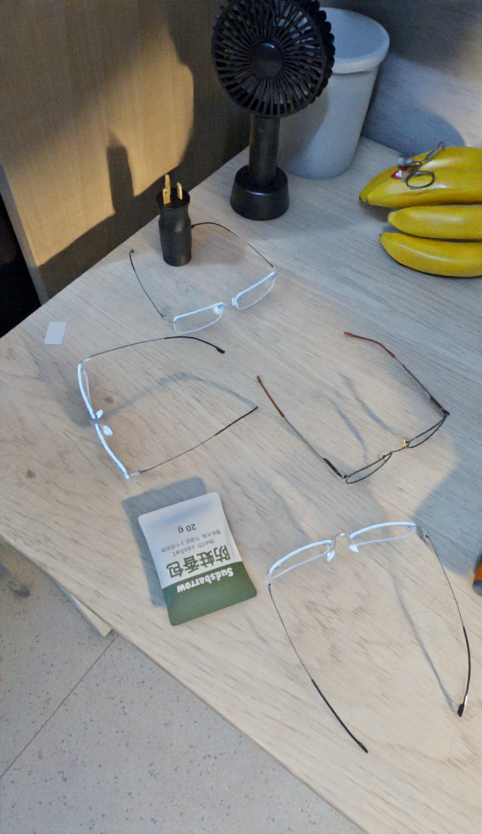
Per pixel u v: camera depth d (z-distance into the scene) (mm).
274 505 490
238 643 429
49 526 472
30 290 722
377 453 520
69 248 676
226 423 531
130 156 677
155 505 486
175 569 445
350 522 484
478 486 507
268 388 554
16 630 1207
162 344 578
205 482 499
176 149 741
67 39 524
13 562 1283
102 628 1149
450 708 411
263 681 416
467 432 536
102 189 668
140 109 649
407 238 630
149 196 747
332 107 644
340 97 635
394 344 589
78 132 594
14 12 471
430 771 390
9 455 505
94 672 1170
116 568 456
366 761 391
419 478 509
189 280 626
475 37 628
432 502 497
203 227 673
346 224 686
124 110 630
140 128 666
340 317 606
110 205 695
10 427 520
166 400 542
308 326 597
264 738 397
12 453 506
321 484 502
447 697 415
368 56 604
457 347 590
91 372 556
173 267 636
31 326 584
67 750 1094
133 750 1099
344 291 626
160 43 620
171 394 546
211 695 410
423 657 429
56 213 629
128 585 449
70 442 514
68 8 509
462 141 716
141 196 734
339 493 498
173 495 491
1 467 499
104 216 697
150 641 428
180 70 668
